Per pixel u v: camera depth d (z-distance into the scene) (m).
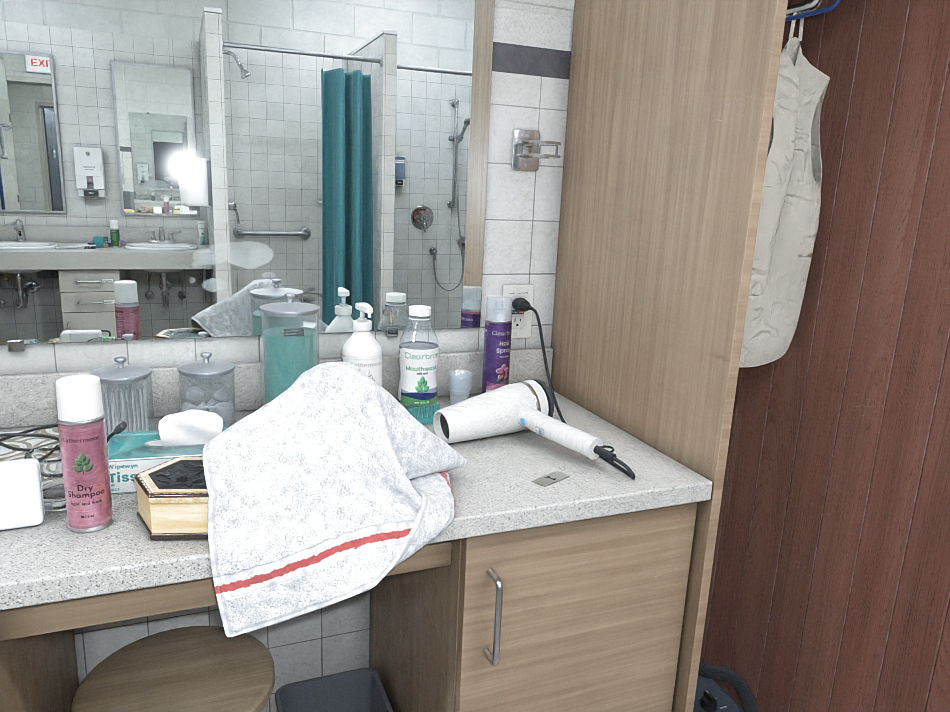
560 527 1.028
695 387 1.122
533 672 1.072
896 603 1.326
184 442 1.025
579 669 1.106
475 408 1.197
